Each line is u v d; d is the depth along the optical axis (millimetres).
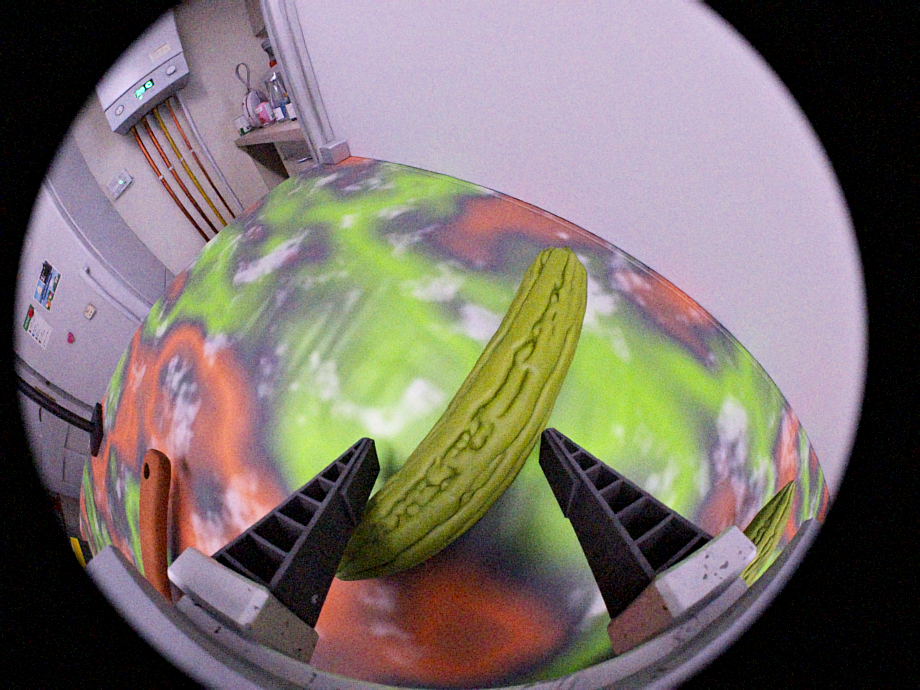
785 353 65
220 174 775
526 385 78
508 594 68
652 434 93
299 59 141
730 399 89
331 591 70
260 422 114
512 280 144
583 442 98
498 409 74
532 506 87
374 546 62
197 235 878
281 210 221
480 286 143
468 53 98
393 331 134
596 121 95
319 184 237
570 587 65
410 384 119
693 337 114
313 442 108
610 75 65
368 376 123
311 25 99
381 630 60
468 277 147
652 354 113
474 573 75
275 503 92
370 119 200
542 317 93
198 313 162
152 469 69
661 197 101
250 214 234
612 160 109
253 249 192
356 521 62
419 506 66
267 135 515
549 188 158
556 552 75
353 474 68
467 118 148
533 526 83
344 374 124
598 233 157
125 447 99
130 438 105
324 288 154
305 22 95
